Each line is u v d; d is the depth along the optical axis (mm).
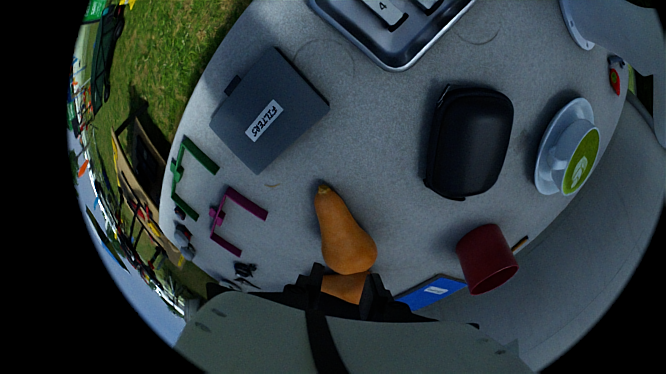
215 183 274
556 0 204
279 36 216
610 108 272
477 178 234
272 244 319
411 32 218
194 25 831
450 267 366
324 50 224
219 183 274
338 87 238
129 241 278
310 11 210
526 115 261
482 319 387
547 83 247
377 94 243
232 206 289
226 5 824
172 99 940
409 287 384
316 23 214
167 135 1022
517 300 358
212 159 261
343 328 54
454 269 371
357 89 240
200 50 882
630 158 243
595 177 405
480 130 215
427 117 254
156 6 719
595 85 251
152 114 964
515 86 247
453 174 234
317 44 222
